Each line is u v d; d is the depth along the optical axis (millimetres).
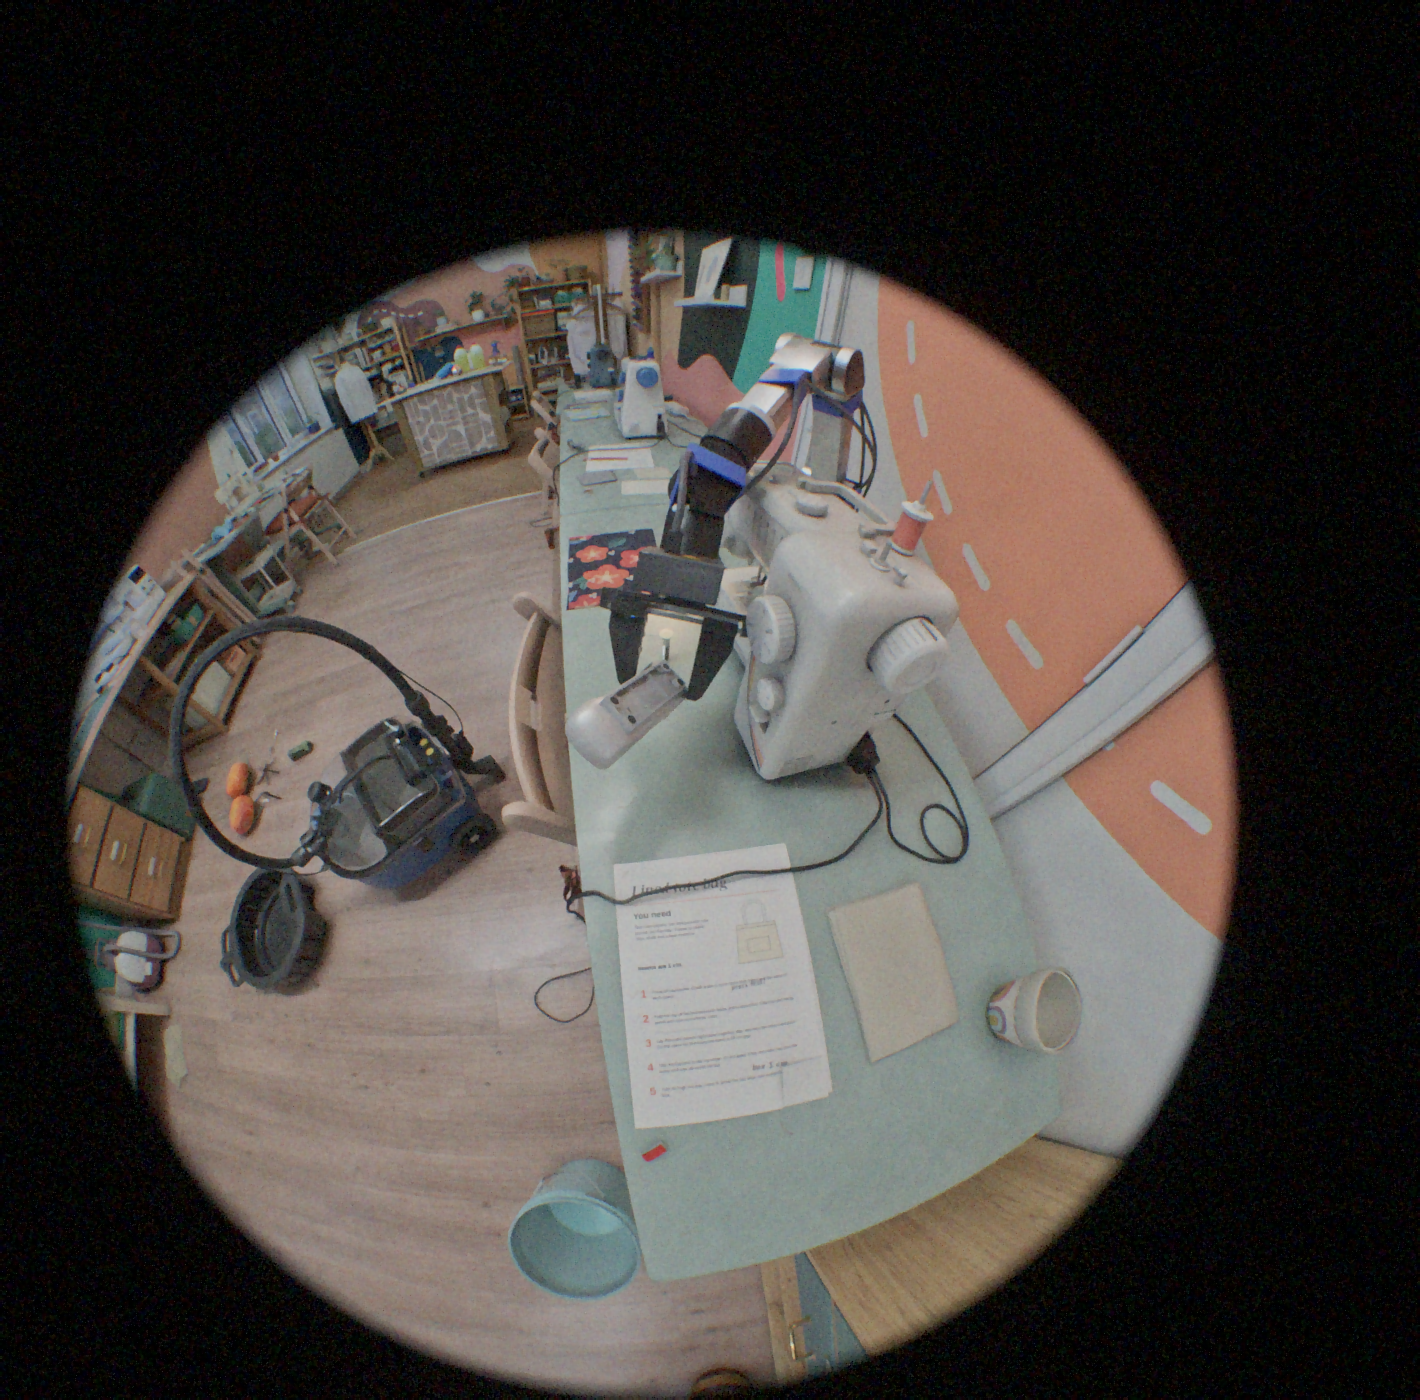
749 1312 622
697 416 1309
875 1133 323
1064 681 333
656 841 469
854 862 453
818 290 370
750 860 456
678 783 499
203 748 1505
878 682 331
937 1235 255
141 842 928
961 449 344
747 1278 685
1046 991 325
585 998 1062
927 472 428
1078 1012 272
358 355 2051
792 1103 346
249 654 1688
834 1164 313
